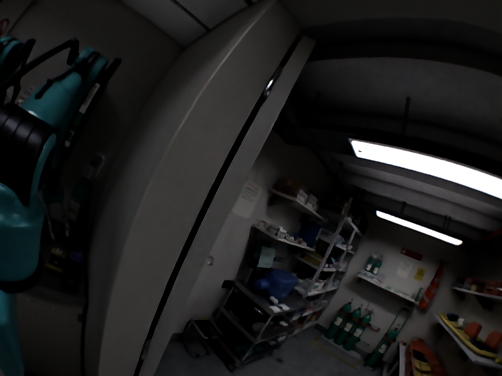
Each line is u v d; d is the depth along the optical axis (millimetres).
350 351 2244
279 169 1779
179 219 375
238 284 1659
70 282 458
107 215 558
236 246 1664
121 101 823
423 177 1334
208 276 1535
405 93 857
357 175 2376
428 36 457
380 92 983
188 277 401
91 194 763
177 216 370
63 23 426
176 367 1096
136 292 336
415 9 206
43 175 156
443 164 711
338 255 3222
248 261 1828
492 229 999
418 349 1565
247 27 363
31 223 140
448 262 1922
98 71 332
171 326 388
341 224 2036
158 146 407
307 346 2188
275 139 1648
